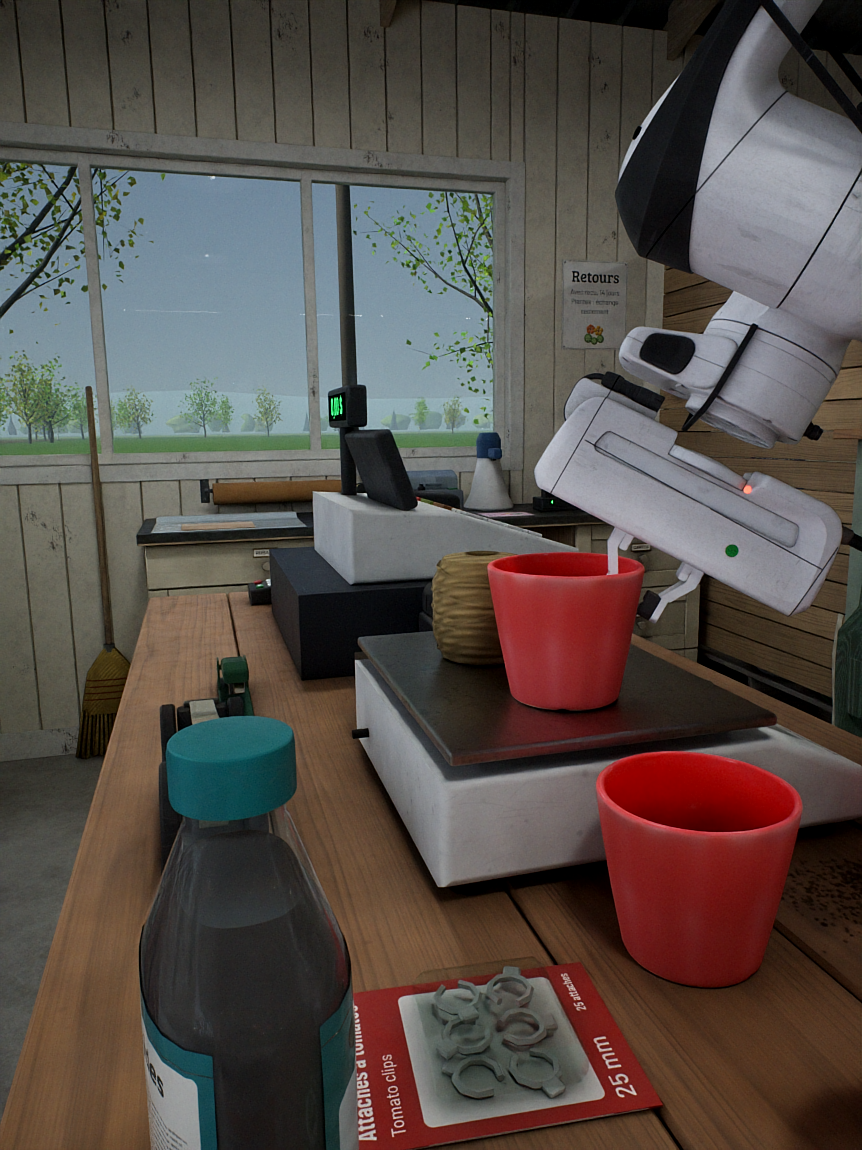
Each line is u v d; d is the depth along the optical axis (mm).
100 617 3142
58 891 2233
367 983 447
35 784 2918
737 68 400
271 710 887
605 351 3528
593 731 525
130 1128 357
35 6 2779
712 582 3265
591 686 555
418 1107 363
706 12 3163
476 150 3248
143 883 550
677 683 621
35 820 2645
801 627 2792
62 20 2814
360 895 531
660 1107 366
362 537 1019
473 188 3317
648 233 450
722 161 415
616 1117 359
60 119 2850
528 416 3480
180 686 975
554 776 520
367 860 575
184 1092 193
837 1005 426
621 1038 402
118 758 762
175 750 211
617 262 3476
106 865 573
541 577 535
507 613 562
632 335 529
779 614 2895
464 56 3180
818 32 430
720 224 429
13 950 1981
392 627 1011
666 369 525
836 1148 342
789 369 502
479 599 655
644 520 551
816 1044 399
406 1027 411
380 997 433
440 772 512
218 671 944
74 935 494
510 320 3387
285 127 3047
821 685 2717
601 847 537
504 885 546
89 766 3068
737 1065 387
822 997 432
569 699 557
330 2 3022
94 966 465
